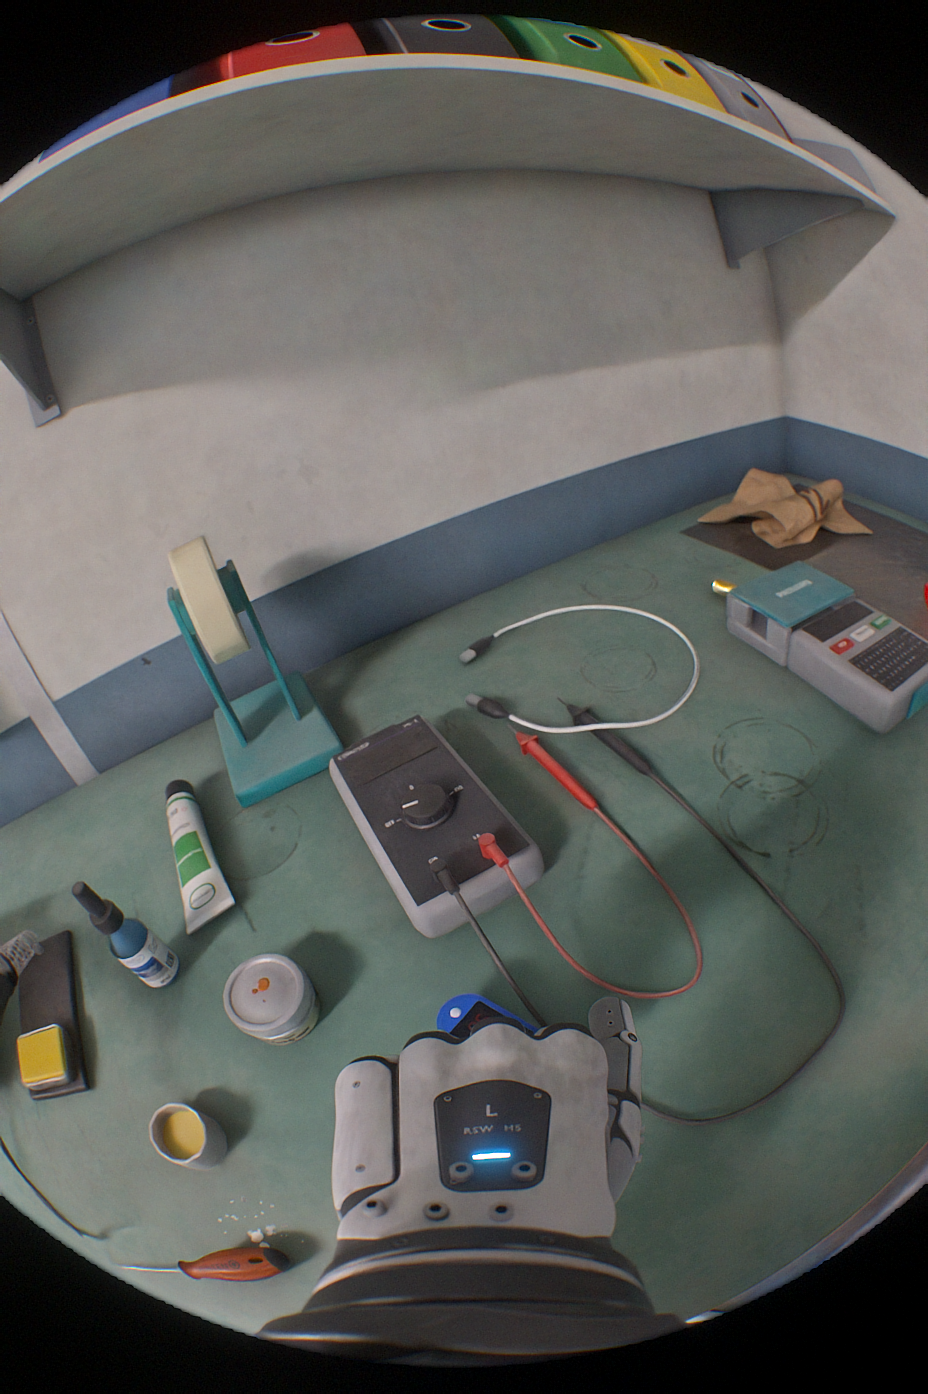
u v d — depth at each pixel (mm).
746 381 732
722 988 277
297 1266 172
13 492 409
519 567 709
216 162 235
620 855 370
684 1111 225
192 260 386
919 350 492
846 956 263
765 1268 112
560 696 514
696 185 510
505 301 539
